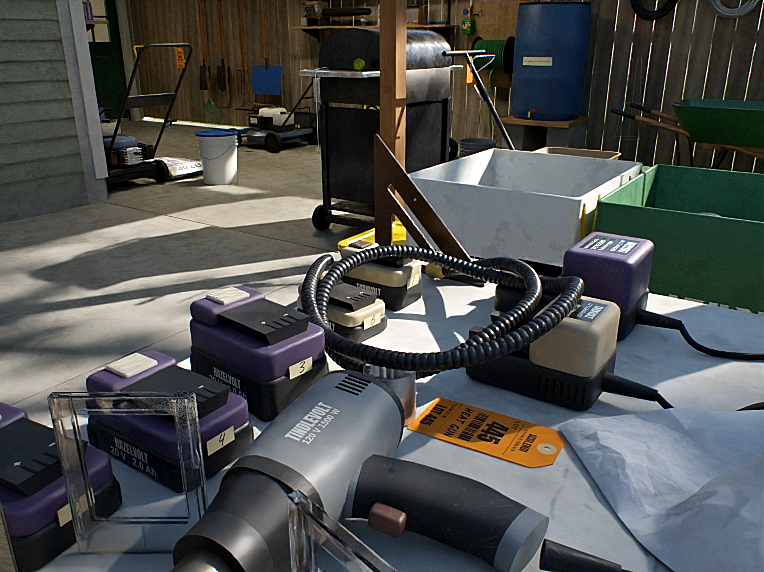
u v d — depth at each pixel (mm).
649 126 5374
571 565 385
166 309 2712
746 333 726
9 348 2373
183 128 8122
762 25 4746
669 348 691
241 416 502
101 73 8449
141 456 484
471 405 585
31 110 3994
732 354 666
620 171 2434
